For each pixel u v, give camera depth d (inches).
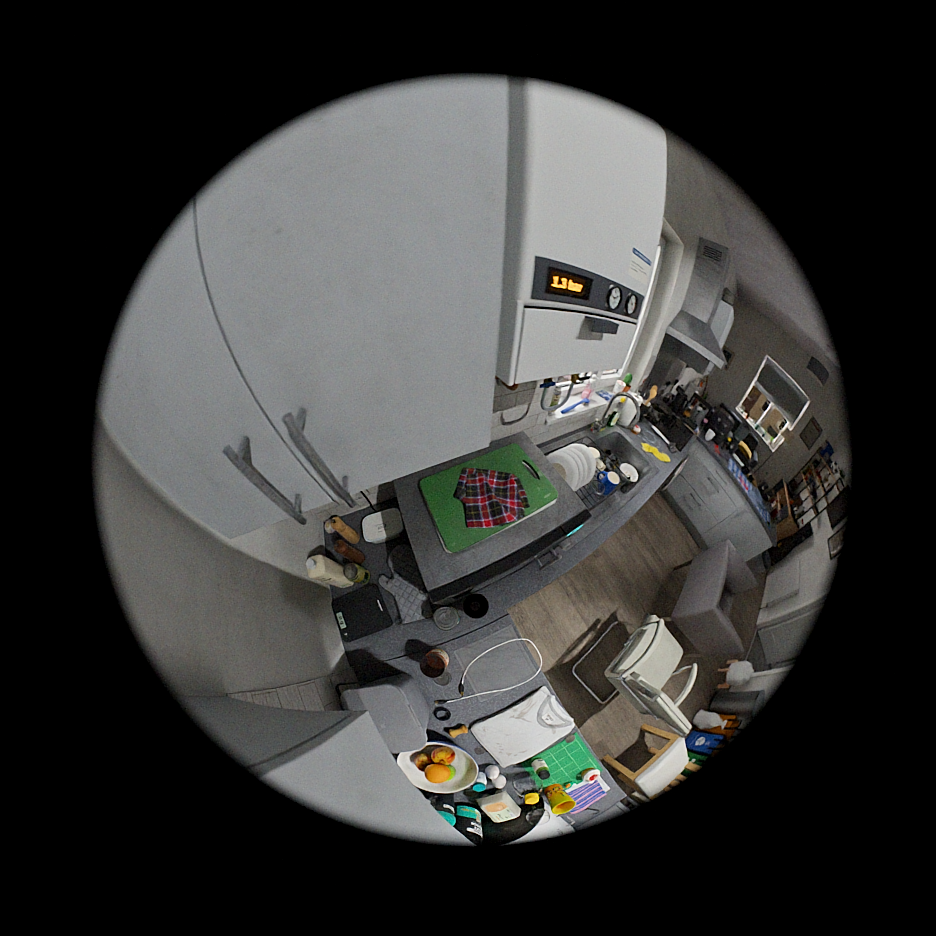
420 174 2.54
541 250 6.98
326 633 16.91
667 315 30.40
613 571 55.15
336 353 6.39
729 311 20.37
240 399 5.01
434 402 10.34
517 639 20.48
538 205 4.91
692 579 35.18
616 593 50.03
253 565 11.47
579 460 30.93
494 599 24.46
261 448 6.92
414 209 3.63
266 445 7.01
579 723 23.18
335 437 8.94
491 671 17.82
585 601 50.01
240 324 3.37
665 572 50.98
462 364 9.43
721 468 41.61
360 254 4.21
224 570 7.66
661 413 49.00
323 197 1.97
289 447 8.02
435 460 13.59
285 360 5.39
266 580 12.34
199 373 3.06
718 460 42.20
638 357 43.26
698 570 35.12
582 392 46.43
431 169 2.46
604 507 33.46
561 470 31.70
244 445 5.80
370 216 3.29
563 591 52.98
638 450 42.94
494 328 8.63
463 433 12.94
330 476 8.42
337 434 8.89
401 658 18.50
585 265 8.10
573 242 6.80
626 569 54.85
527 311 9.63
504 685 16.40
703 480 50.17
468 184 3.26
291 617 13.01
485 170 2.82
